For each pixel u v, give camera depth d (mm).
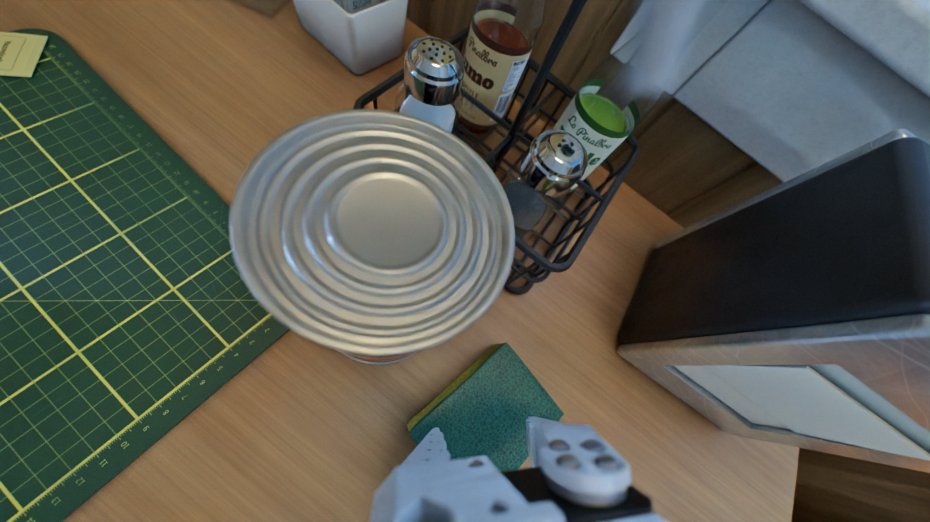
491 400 170
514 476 81
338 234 86
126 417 146
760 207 182
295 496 153
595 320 231
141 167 188
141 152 191
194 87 219
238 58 237
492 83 204
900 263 106
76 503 132
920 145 129
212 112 216
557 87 227
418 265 89
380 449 169
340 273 82
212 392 158
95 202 175
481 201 105
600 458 73
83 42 211
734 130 246
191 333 164
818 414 148
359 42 231
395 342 80
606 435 202
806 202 156
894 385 112
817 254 134
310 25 250
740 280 162
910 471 394
